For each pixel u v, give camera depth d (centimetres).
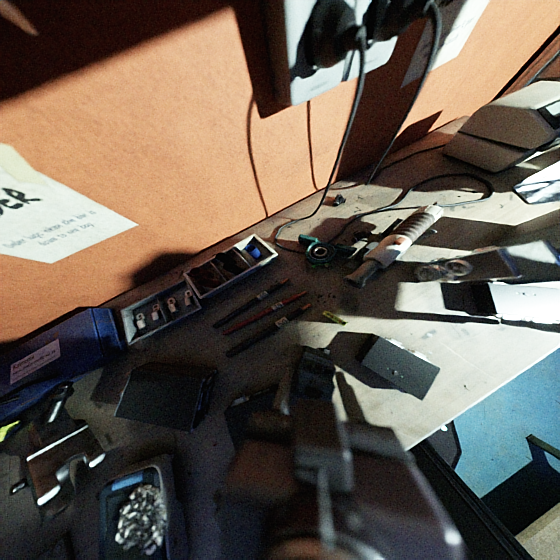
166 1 11.0
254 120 19.7
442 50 24.0
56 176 15.5
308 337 25.2
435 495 42.7
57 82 11.6
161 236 27.8
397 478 7.2
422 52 22.7
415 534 5.7
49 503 19.3
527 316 19.9
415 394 18.6
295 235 33.8
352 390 14.6
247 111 18.6
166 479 19.4
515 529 62.0
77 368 25.1
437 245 27.9
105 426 24.6
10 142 12.7
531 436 70.5
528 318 20.6
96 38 10.9
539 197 28.3
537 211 27.6
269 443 9.1
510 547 31.9
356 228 32.1
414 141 39.9
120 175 17.9
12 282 22.0
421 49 22.3
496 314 21.2
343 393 14.3
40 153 13.9
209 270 33.2
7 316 26.3
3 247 18.2
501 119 26.9
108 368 28.3
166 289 30.9
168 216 25.2
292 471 7.4
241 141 21.1
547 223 20.8
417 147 38.8
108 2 10.2
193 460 21.2
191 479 20.4
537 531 51.3
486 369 20.3
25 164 13.9
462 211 29.9
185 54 13.2
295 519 5.8
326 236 32.4
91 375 28.3
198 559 17.6
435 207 23.3
